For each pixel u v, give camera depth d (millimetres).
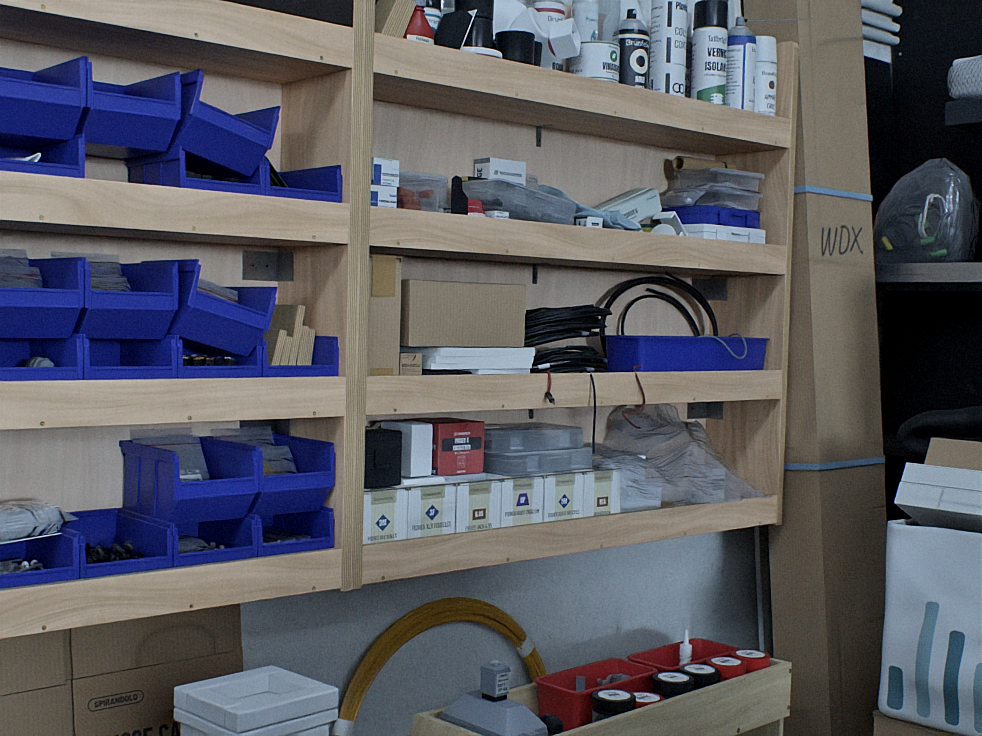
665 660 2266
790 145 2446
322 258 1819
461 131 2134
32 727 1664
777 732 2227
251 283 1879
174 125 1607
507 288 2005
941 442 2163
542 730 1821
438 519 1928
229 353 1717
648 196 2349
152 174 1680
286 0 1683
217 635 1855
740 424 2540
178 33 1582
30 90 1478
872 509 2569
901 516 3003
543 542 2053
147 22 1554
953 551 2083
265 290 1711
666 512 2254
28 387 1478
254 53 1675
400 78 1826
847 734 2470
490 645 2251
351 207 1768
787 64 2449
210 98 1819
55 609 1512
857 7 2626
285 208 1698
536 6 2168
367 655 2035
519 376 1999
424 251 1925
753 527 2751
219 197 1631
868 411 2577
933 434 2715
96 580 1545
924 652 2100
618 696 1944
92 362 1705
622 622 2482
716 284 2580
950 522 2126
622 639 2485
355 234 1775
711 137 2329
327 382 1757
